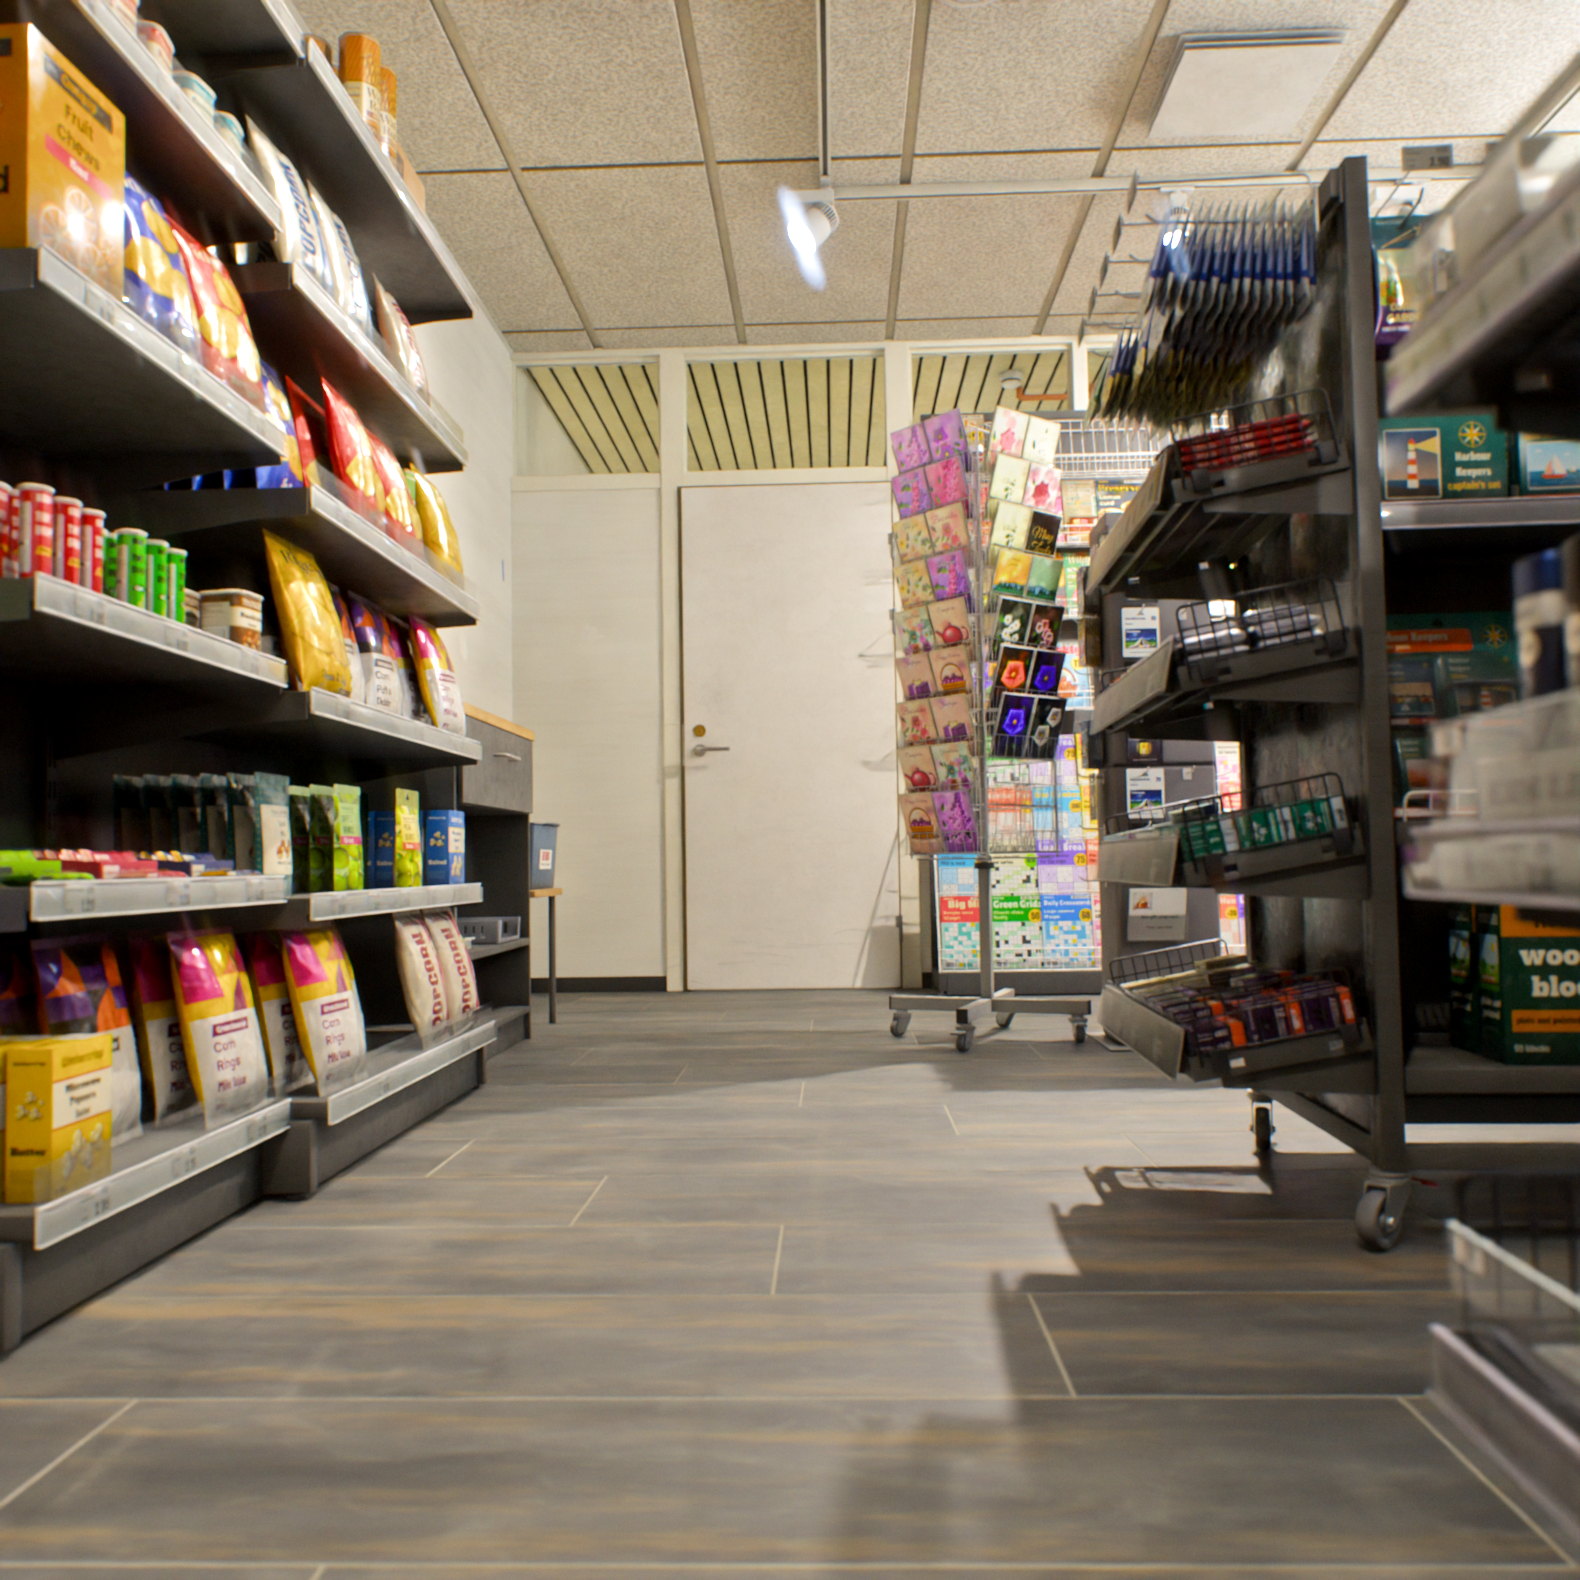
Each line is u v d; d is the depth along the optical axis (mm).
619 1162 2289
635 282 4847
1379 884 1738
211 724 2114
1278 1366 1330
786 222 4412
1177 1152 2295
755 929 5320
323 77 2210
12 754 2044
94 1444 1194
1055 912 5013
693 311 5111
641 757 5399
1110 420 2355
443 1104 2802
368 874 2906
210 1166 1888
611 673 5420
